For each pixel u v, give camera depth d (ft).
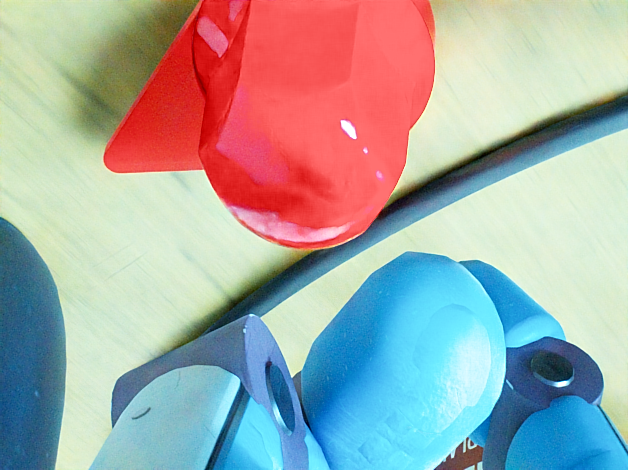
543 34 0.870
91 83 0.950
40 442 1.000
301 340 1.137
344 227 0.816
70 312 1.149
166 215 1.043
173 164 0.955
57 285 1.124
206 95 0.861
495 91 0.911
